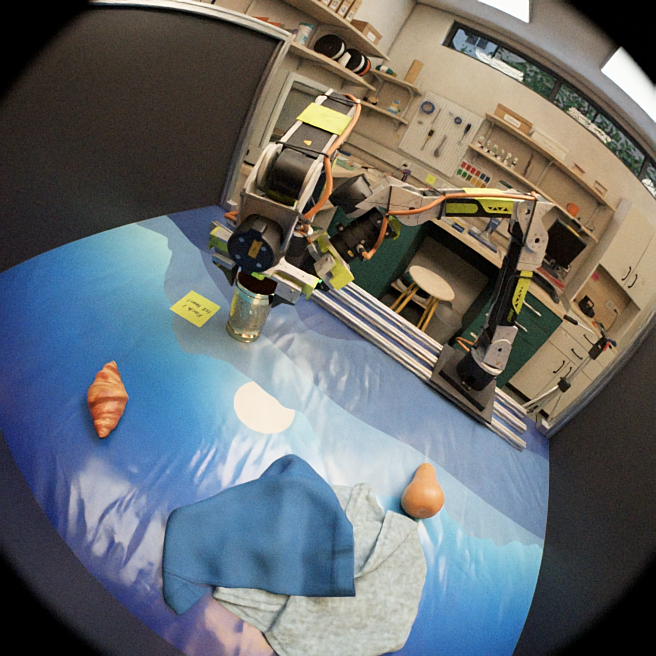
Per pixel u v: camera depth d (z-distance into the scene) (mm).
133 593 218
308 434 509
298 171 347
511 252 564
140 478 341
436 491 431
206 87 626
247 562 304
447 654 255
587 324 1970
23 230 429
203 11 394
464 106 2112
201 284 674
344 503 399
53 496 250
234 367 550
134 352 478
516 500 551
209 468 399
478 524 479
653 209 1515
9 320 371
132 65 407
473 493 533
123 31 306
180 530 304
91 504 278
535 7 791
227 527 334
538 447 717
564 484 559
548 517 528
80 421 349
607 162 1649
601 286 2087
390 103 2391
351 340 740
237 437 454
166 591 237
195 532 314
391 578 347
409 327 852
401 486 496
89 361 422
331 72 1877
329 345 696
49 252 529
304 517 364
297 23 1277
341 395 603
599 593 202
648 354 486
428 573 380
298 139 383
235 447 440
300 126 400
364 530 376
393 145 2559
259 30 565
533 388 2394
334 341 713
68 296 483
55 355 392
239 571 294
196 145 750
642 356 510
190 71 548
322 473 464
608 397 587
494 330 645
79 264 552
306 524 357
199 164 810
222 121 762
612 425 512
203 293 656
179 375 488
